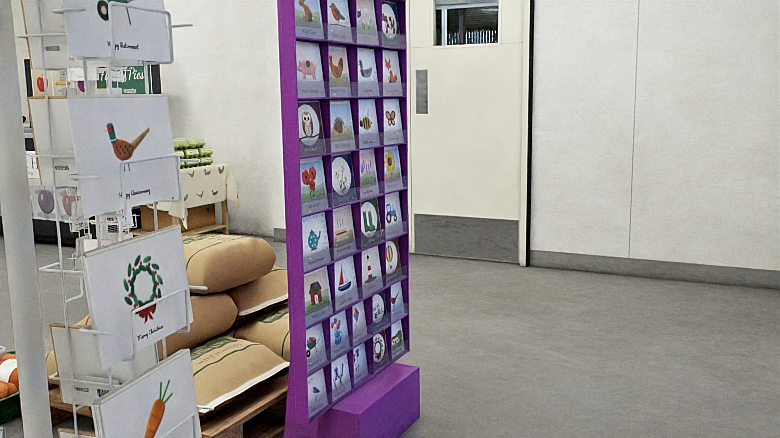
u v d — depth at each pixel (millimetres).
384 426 2355
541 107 4658
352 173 2314
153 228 5567
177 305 945
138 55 862
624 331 3501
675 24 4229
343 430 2235
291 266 2070
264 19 5710
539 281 4450
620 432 2467
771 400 2702
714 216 4288
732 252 4273
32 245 908
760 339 3361
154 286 901
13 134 876
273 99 5592
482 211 4961
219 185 5710
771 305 3886
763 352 3195
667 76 4291
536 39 4608
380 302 2547
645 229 4478
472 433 2475
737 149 4179
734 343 3314
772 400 2702
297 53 2013
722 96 4174
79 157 780
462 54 4859
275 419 2549
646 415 2593
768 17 4011
